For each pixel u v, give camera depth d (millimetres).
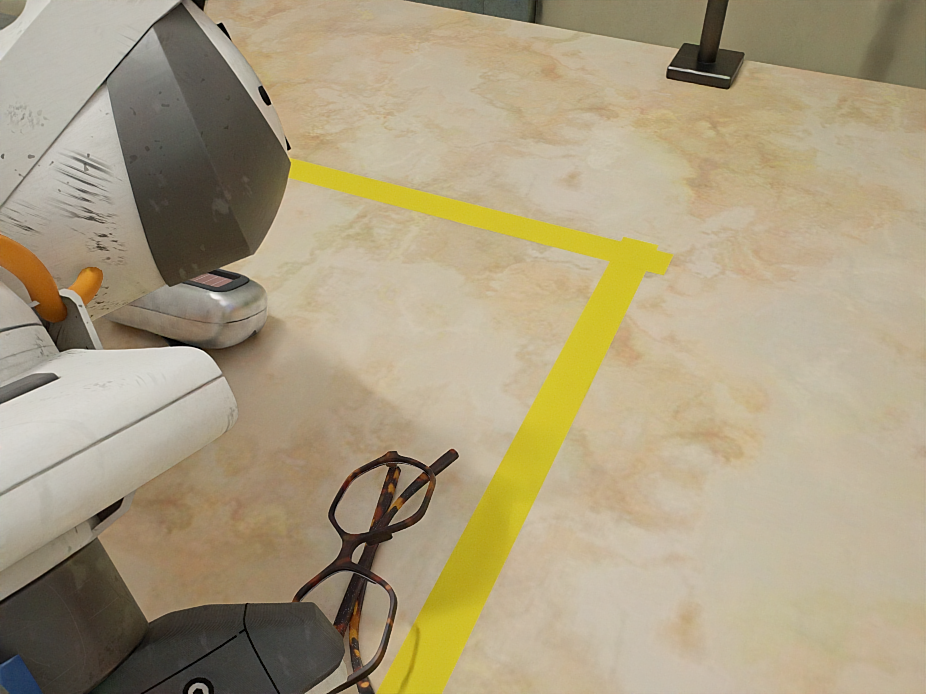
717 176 675
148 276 289
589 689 370
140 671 214
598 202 649
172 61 258
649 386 504
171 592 406
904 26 911
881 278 578
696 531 429
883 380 507
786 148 705
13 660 191
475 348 530
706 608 398
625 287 573
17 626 197
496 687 371
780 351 526
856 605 399
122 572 414
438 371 515
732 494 446
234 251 297
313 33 881
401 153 704
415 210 642
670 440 474
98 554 222
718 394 499
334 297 567
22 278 218
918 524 432
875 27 923
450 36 874
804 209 640
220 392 189
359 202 651
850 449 468
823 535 428
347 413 490
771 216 633
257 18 909
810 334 537
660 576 411
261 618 228
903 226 622
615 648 384
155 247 277
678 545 423
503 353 526
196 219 275
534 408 492
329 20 905
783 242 609
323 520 435
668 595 403
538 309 557
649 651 383
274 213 309
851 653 382
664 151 704
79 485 156
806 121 738
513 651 383
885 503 442
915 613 397
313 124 740
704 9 981
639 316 551
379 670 377
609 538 426
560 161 693
